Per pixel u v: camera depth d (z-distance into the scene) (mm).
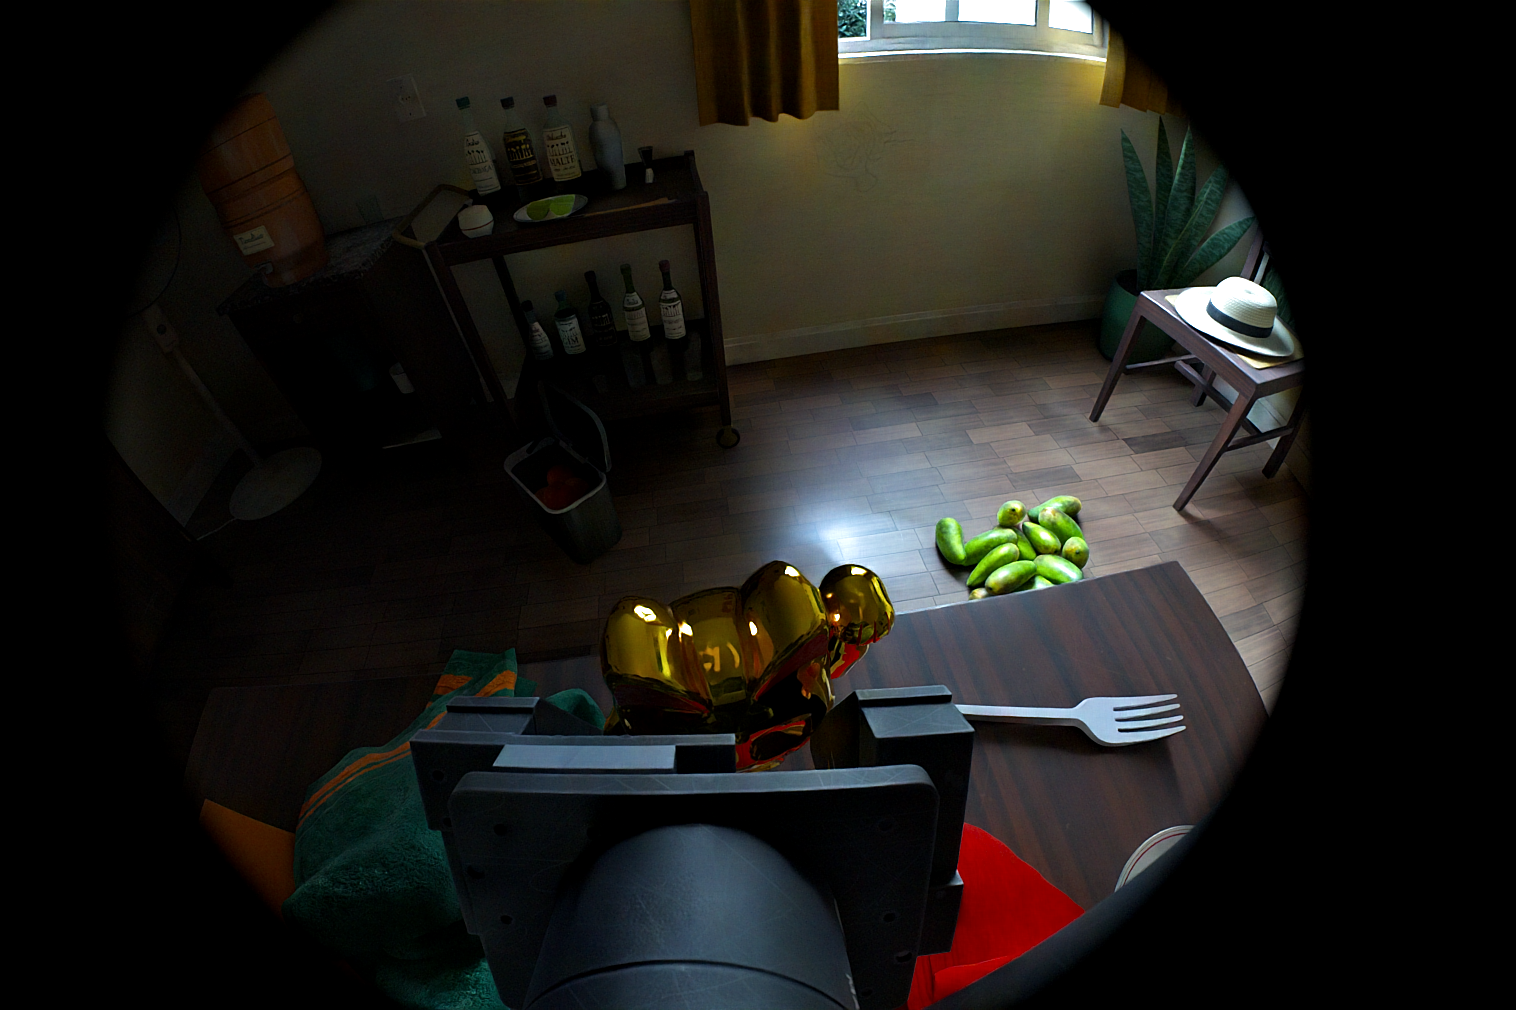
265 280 1175
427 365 1575
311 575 1528
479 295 1762
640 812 102
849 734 147
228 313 1256
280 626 1403
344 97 1284
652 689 133
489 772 108
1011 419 1657
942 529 1327
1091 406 1658
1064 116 1478
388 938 254
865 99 1438
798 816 102
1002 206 1688
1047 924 254
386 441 1716
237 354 1789
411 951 254
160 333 1351
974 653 389
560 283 1764
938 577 1294
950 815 125
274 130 1055
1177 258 1499
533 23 1235
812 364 1985
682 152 1511
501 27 1231
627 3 1227
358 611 1416
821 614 139
